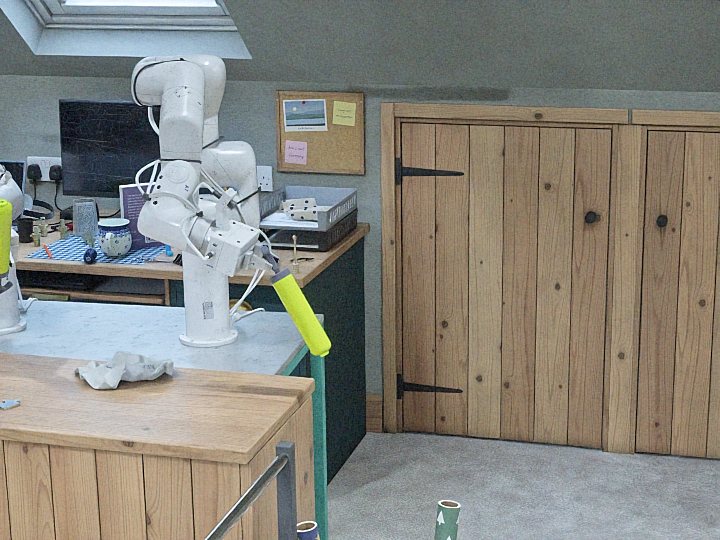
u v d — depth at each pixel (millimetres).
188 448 2383
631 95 4383
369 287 4784
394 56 4431
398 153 4632
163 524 2455
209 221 2580
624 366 4606
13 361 2820
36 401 2596
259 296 4152
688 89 4322
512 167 4541
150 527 2464
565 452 4702
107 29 4772
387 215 4684
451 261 4678
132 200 4370
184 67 2758
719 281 4452
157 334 3078
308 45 4457
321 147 4694
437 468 4586
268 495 2476
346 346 4576
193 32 4685
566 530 4132
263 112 4729
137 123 4653
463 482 4476
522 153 4520
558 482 4466
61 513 2508
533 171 4525
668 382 4580
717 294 4464
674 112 4345
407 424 4871
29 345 3015
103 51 4734
